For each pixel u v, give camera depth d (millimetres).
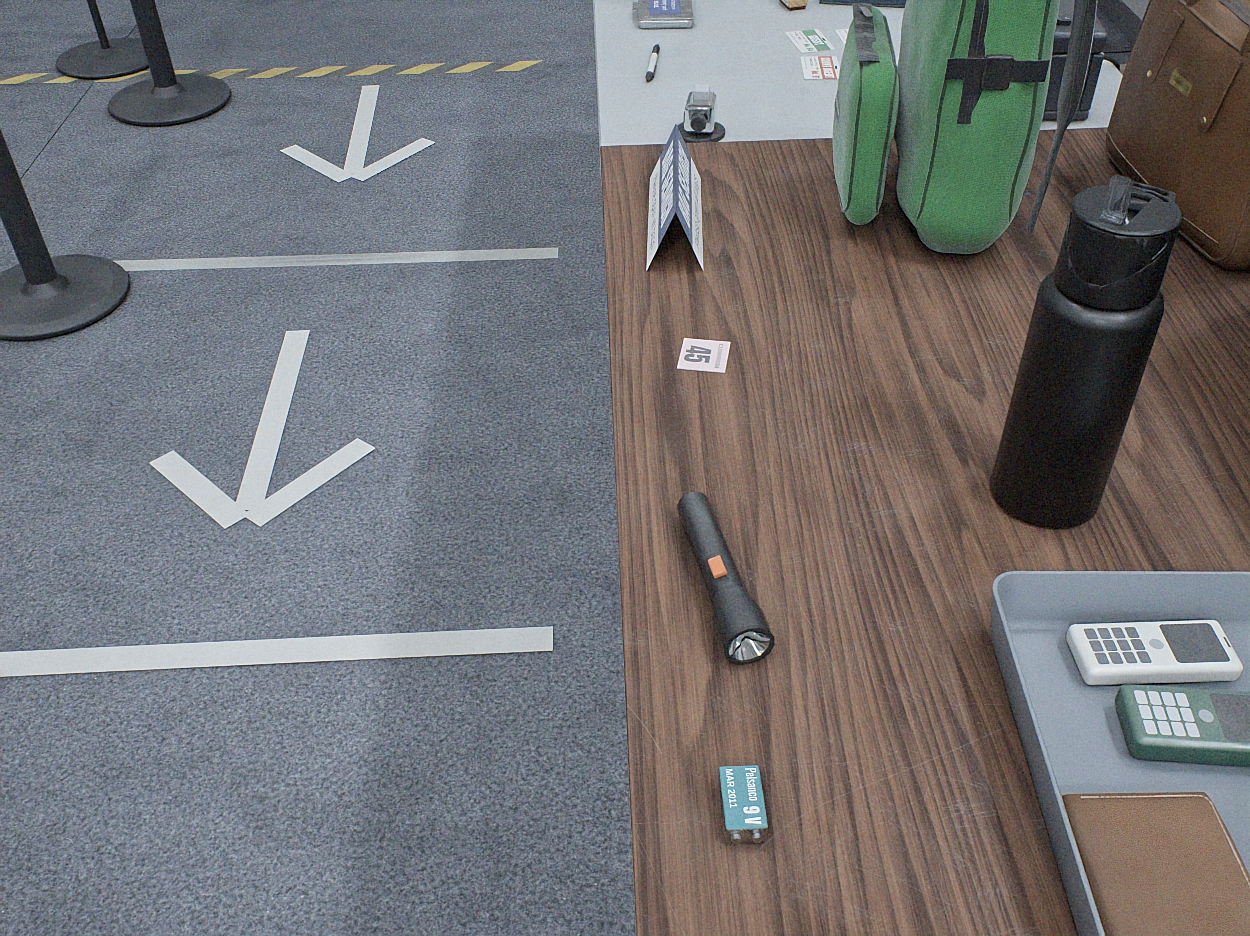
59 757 1713
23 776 1690
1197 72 1200
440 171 3097
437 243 2813
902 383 1086
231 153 3199
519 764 1685
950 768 768
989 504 959
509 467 2182
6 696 1800
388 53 3717
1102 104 1625
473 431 2265
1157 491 967
